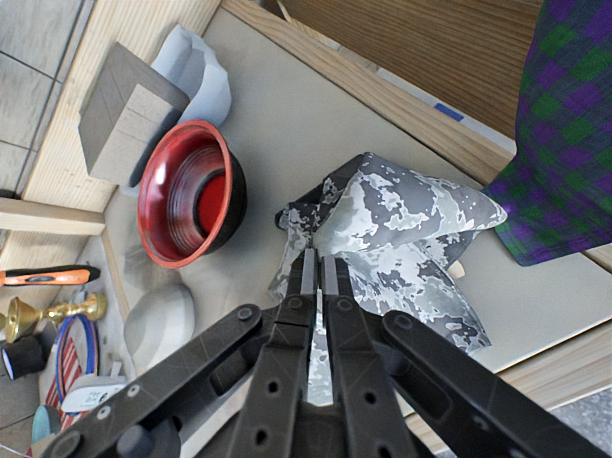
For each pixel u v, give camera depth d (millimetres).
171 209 324
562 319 140
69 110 367
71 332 560
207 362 60
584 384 134
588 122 97
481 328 147
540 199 147
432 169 185
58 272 438
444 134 185
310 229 221
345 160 226
